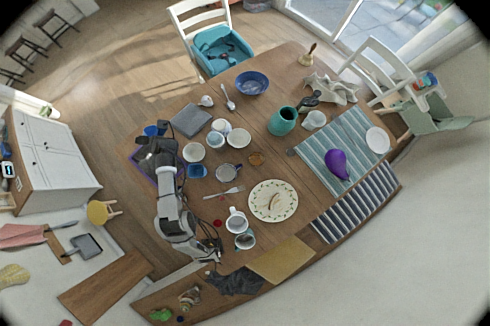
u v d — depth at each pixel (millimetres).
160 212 421
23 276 495
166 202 429
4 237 545
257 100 778
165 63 1563
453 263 375
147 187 766
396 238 744
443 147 992
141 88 1554
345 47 1500
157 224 418
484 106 644
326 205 764
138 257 1439
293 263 951
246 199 765
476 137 702
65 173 1103
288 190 754
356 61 1530
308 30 1580
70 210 1263
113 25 1593
